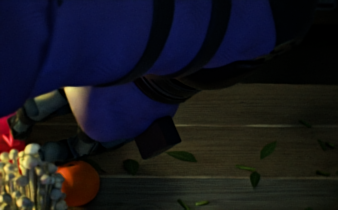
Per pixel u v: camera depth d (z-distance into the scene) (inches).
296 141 50.57
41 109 25.61
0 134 43.79
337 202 45.22
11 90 12.77
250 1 18.44
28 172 39.17
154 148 24.54
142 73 16.52
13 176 38.48
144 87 23.22
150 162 48.46
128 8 15.01
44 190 38.71
